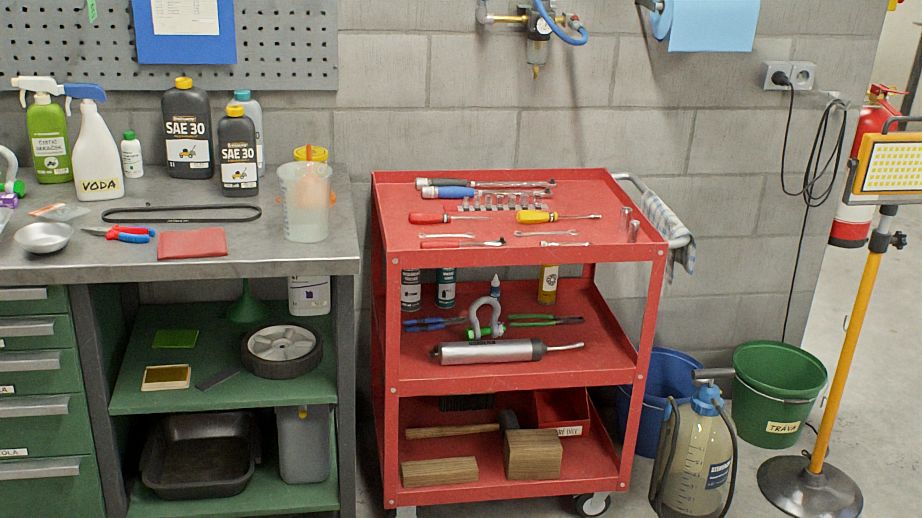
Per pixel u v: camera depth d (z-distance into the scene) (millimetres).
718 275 2762
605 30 2357
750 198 2658
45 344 1919
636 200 2599
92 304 1932
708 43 2198
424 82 2343
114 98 2236
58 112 2116
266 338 2252
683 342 2858
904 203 2197
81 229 1941
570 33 2348
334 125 2360
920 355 3305
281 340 2255
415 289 2449
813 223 2731
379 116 2364
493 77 2366
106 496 2147
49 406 1951
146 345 2276
